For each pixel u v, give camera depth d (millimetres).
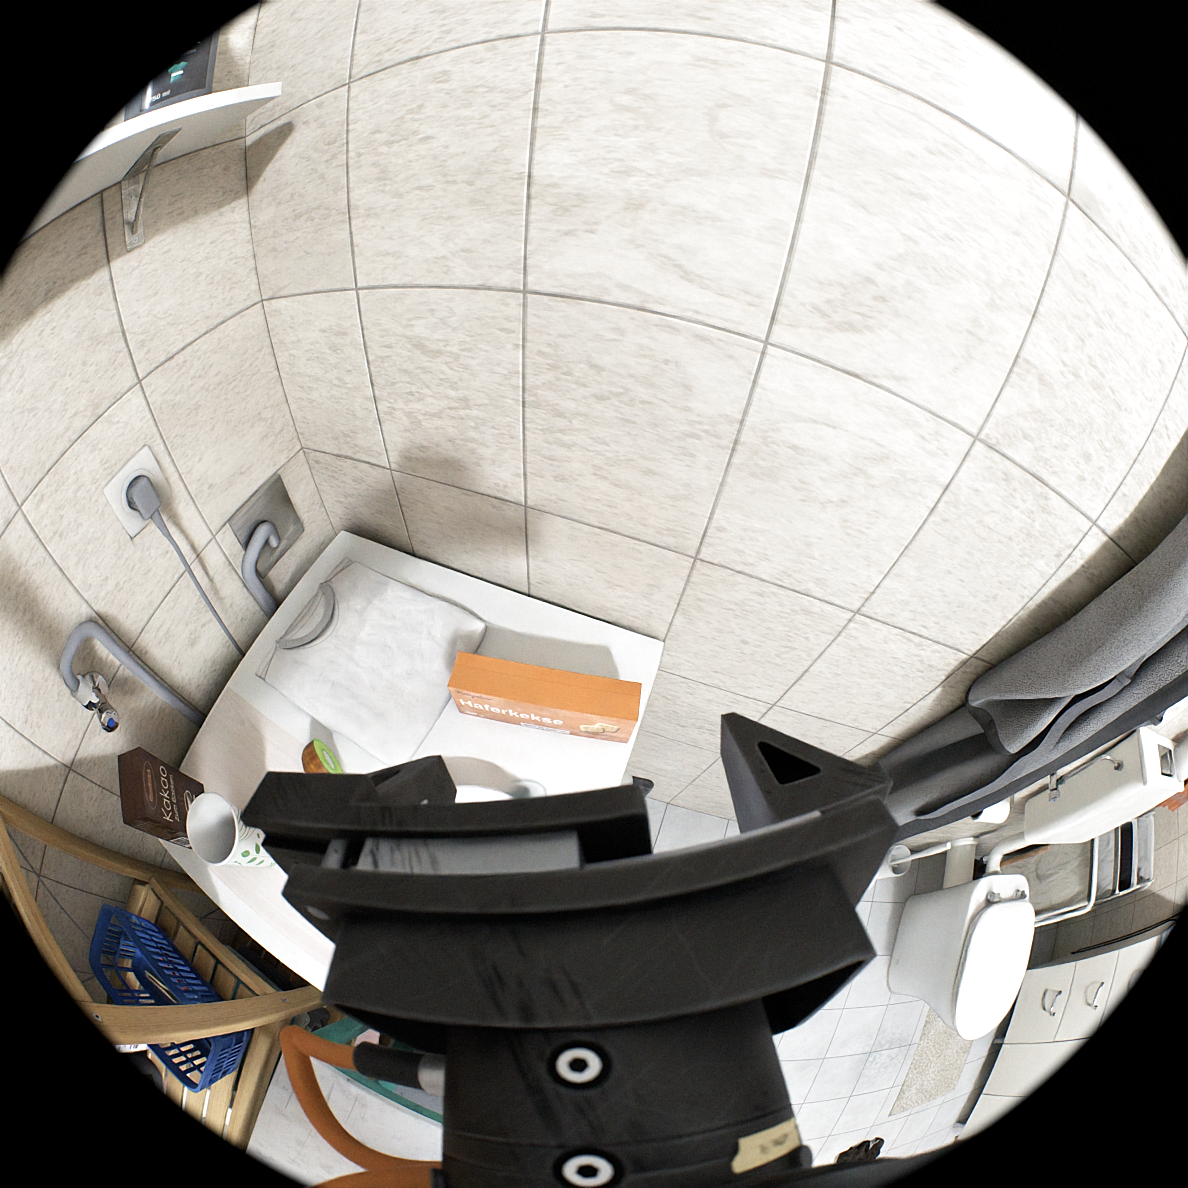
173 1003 159
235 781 398
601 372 364
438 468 517
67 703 217
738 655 593
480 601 613
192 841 258
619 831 69
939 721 535
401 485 563
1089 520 242
